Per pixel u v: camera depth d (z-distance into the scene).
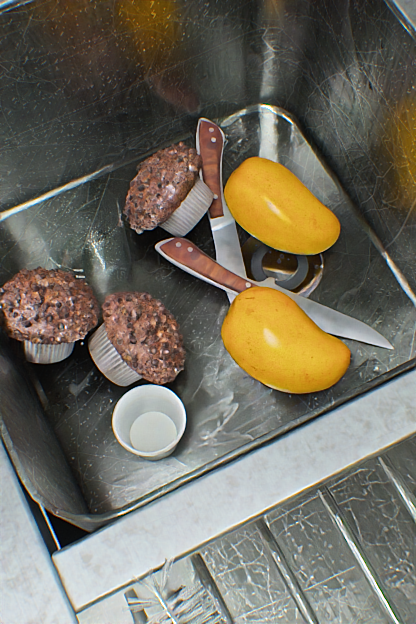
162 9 0.687
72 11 0.646
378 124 0.698
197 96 0.798
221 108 0.830
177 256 0.748
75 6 0.643
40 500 0.477
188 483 0.481
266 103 0.844
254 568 0.464
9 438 0.491
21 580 0.459
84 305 0.683
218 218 0.785
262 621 0.454
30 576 0.460
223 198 0.793
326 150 0.810
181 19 0.706
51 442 0.668
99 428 0.719
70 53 0.679
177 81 0.767
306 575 0.463
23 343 0.684
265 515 0.475
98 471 0.705
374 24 0.641
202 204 0.748
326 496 0.477
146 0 0.671
